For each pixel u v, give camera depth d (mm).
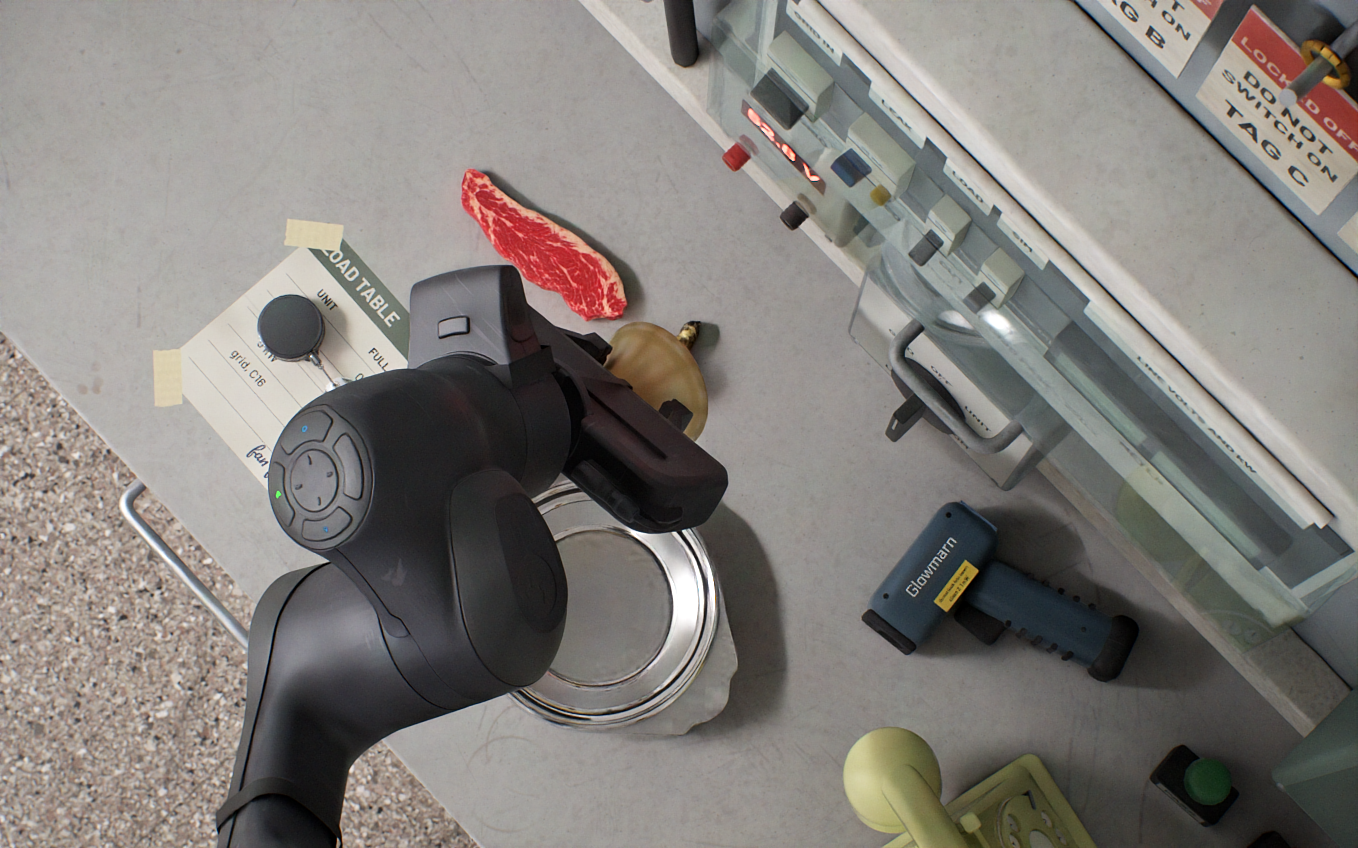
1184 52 1138
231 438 1869
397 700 1462
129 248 1893
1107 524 1755
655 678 1828
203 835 2675
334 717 1480
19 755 2688
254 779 1433
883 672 1842
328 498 1408
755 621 1848
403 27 1922
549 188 1901
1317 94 1067
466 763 1831
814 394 1876
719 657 1820
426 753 1832
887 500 1863
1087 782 1830
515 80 1915
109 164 1903
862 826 1824
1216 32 1161
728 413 1873
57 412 2748
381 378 1452
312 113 1910
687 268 1891
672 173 1903
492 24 1922
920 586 1809
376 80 1915
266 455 1867
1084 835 1808
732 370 1879
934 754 1757
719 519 1860
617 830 1823
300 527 1420
